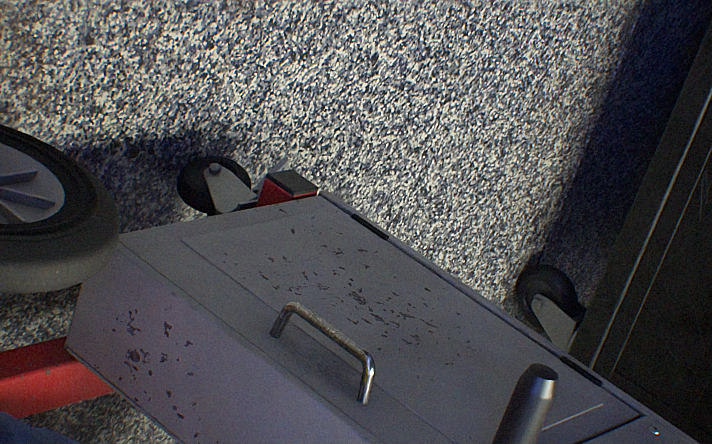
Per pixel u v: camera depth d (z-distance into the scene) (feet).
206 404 4.907
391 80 6.795
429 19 6.777
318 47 6.335
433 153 7.301
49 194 4.837
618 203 8.895
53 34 5.297
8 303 5.769
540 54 7.548
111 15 5.445
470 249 7.964
